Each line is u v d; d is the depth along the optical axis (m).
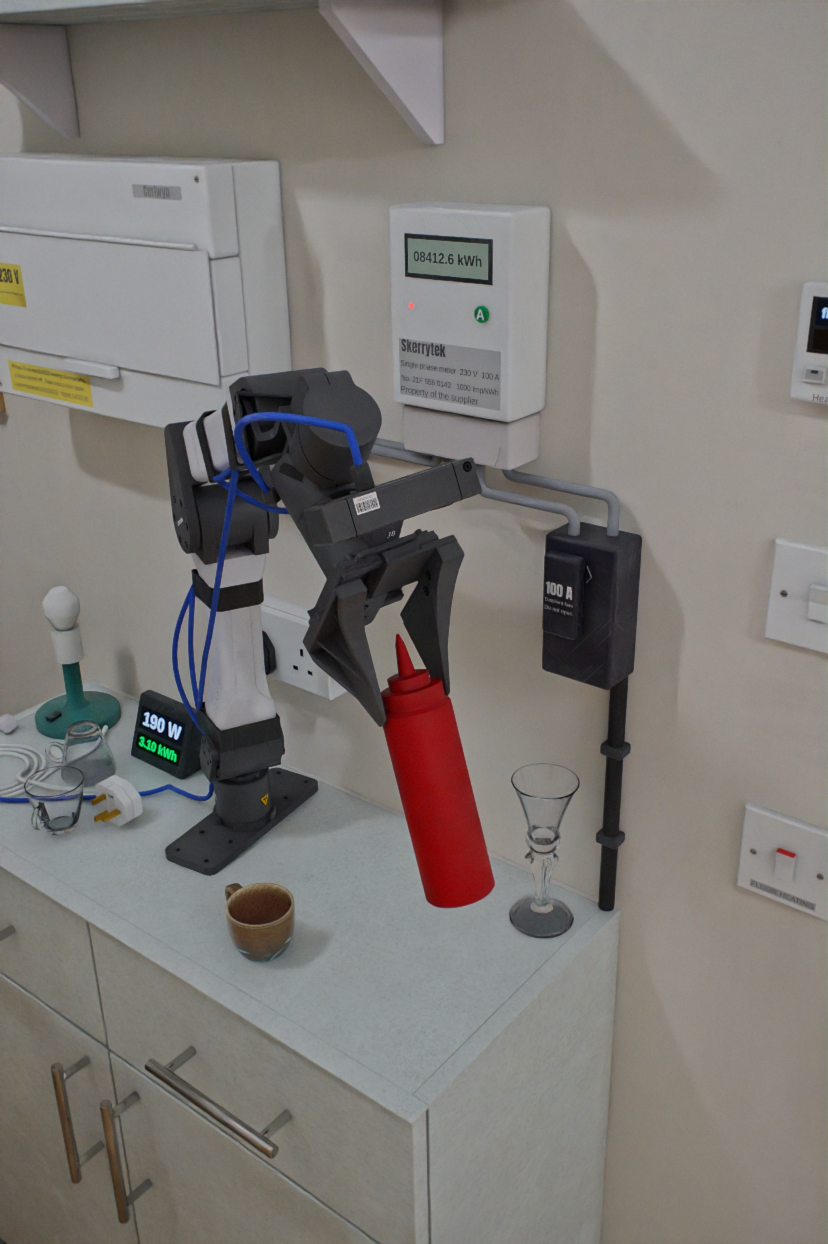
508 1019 1.048
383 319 1.124
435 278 0.998
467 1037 1.030
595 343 0.989
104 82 1.254
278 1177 1.122
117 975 1.194
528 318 0.984
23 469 1.606
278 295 1.178
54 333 1.288
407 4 0.939
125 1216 1.284
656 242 0.926
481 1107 1.042
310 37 1.067
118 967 1.186
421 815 0.875
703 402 0.946
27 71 1.239
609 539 1.012
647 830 1.131
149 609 1.531
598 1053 1.232
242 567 1.158
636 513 1.020
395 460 1.174
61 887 1.236
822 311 0.847
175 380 1.193
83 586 1.611
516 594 1.134
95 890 1.230
